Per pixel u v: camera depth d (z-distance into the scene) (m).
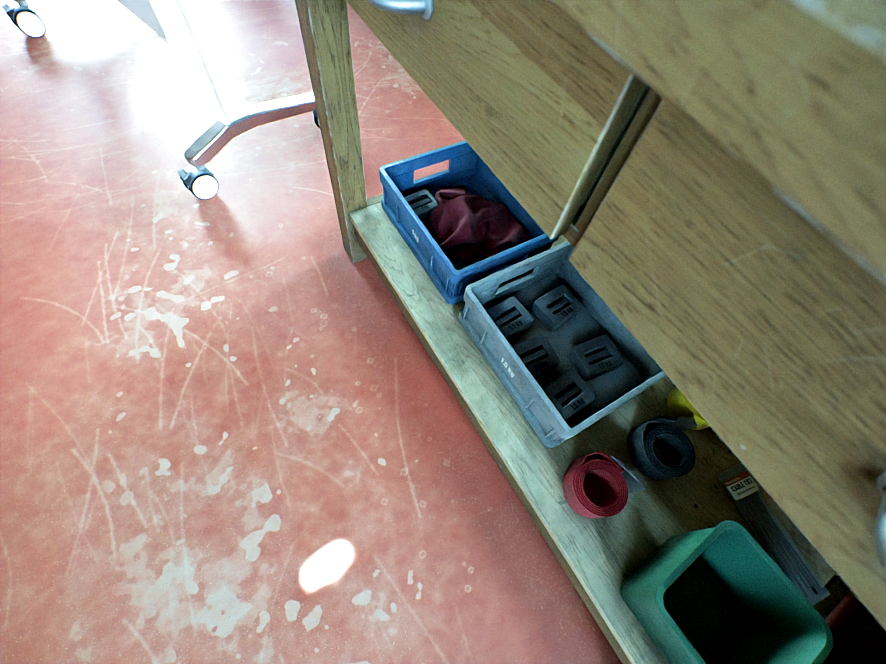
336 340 0.952
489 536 0.796
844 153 0.121
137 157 1.141
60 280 0.946
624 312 0.280
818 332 0.181
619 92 0.214
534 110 0.271
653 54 0.155
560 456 0.700
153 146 1.166
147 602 0.692
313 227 1.095
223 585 0.714
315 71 0.638
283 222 1.092
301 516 0.777
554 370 0.758
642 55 0.159
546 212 0.306
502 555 0.783
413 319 0.812
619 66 0.207
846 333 0.172
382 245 0.866
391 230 0.887
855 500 0.199
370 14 0.407
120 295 0.945
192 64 1.351
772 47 0.124
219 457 0.809
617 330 0.777
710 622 0.607
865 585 0.214
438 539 0.784
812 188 0.131
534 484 0.674
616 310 0.286
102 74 1.281
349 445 0.846
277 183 1.153
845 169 0.122
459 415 0.901
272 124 1.261
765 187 0.175
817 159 0.127
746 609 0.605
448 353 0.766
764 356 0.208
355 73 1.424
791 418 0.210
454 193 0.895
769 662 0.521
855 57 0.110
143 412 0.832
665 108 0.197
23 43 1.308
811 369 0.191
